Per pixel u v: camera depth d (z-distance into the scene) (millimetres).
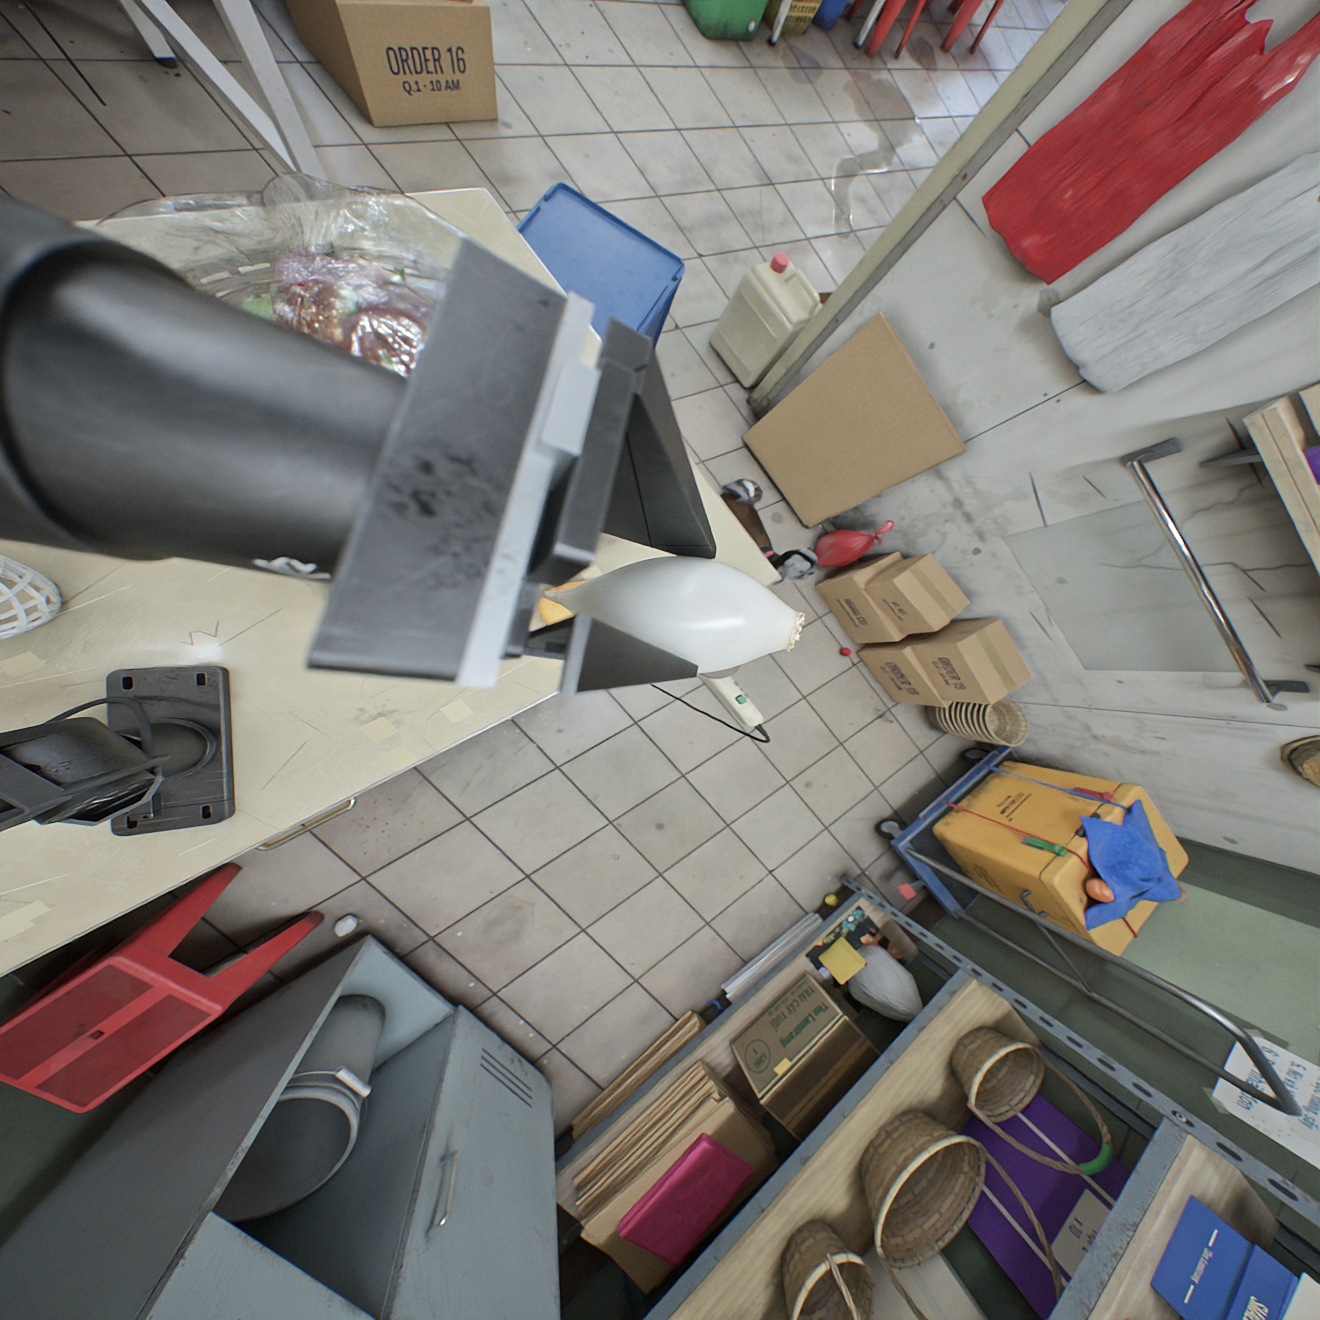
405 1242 628
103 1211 570
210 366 51
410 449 59
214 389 52
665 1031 1277
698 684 1394
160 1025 723
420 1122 801
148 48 1017
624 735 1301
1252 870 1259
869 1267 870
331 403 58
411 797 1106
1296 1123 839
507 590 64
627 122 1457
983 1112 928
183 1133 645
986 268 843
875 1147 893
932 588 1320
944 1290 807
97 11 1011
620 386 73
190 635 362
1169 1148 696
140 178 1015
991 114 716
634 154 1458
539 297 72
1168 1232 649
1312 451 660
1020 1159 915
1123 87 596
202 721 353
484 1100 911
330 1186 761
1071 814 1252
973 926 1463
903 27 1968
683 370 1460
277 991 947
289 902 1009
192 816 346
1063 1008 1157
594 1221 948
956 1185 894
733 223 1573
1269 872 1236
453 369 63
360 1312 536
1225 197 613
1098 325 762
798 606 1545
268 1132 805
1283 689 942
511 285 69
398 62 1097
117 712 336
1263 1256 602
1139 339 735
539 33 1375
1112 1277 616
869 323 1027
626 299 1063
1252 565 850
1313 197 549
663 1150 1021
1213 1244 629
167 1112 711
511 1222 768
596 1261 1098
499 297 68
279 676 380
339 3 968
